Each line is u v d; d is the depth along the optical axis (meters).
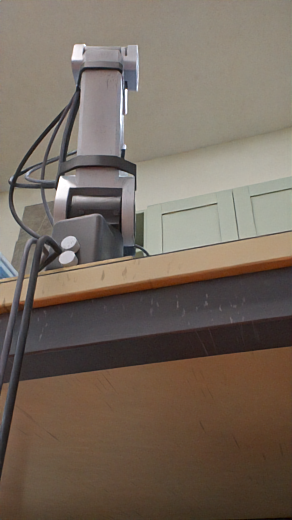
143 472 0.831
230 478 0.851
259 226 2.090
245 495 0.931
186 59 2.546
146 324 0.398
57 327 0.422
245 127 2.863
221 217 2.170
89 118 0.628
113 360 0.423
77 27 2.428
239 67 2.579
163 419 0.650
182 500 0.967
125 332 0.399
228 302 0.388
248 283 0.394
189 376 0.551
